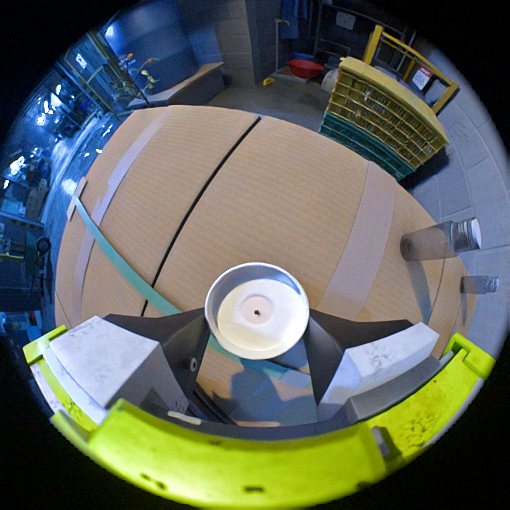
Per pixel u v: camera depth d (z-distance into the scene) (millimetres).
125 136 189
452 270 105
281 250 135
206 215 145
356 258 127
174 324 52
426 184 452
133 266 146
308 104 929
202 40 484
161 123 178
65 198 1143
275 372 112
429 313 104
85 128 1582
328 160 144
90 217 166
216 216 144
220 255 139
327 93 953
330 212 136
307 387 106
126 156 175
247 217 142
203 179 152
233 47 579
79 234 167
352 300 122
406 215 127
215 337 70
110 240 155
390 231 128
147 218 152
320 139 149
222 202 146
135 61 291
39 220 1338
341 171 141
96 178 180
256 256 136
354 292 123
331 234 133
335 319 58
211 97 1022
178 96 748
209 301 75
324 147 147
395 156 506
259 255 136
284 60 976
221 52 649
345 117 534
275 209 141
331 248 131
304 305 73
